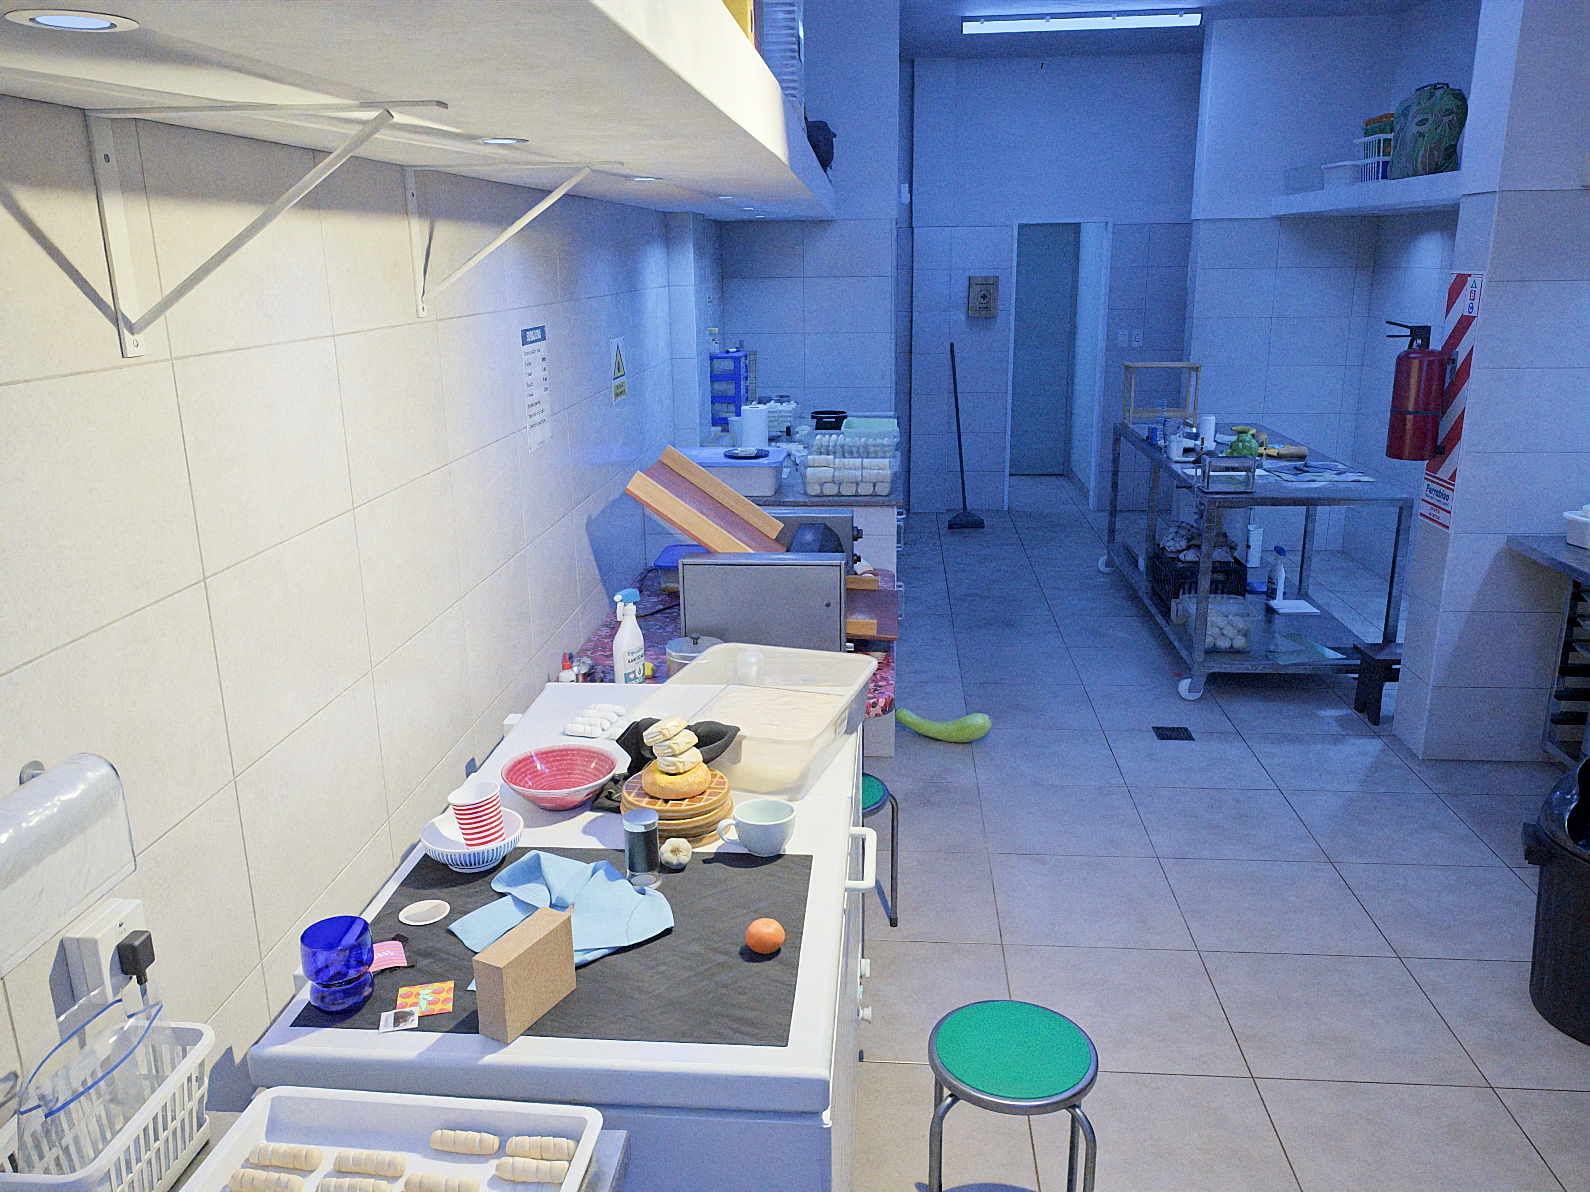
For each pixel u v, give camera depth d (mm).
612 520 3865
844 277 6222
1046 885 3588
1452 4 6035
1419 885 3560
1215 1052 2833
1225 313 7164
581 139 1757
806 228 6172
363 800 2061
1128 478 8663
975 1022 2214
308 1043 1458
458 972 1597
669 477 3594
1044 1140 2560
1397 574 4803
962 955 3237
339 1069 1438
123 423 1409
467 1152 1299
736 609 3209
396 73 1109
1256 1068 2776
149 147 1454
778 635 3219
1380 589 6631
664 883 1815
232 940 1654
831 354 6333
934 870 3684
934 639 5880
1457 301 4161
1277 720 4815
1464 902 3464
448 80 1157
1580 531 3967
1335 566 7120
